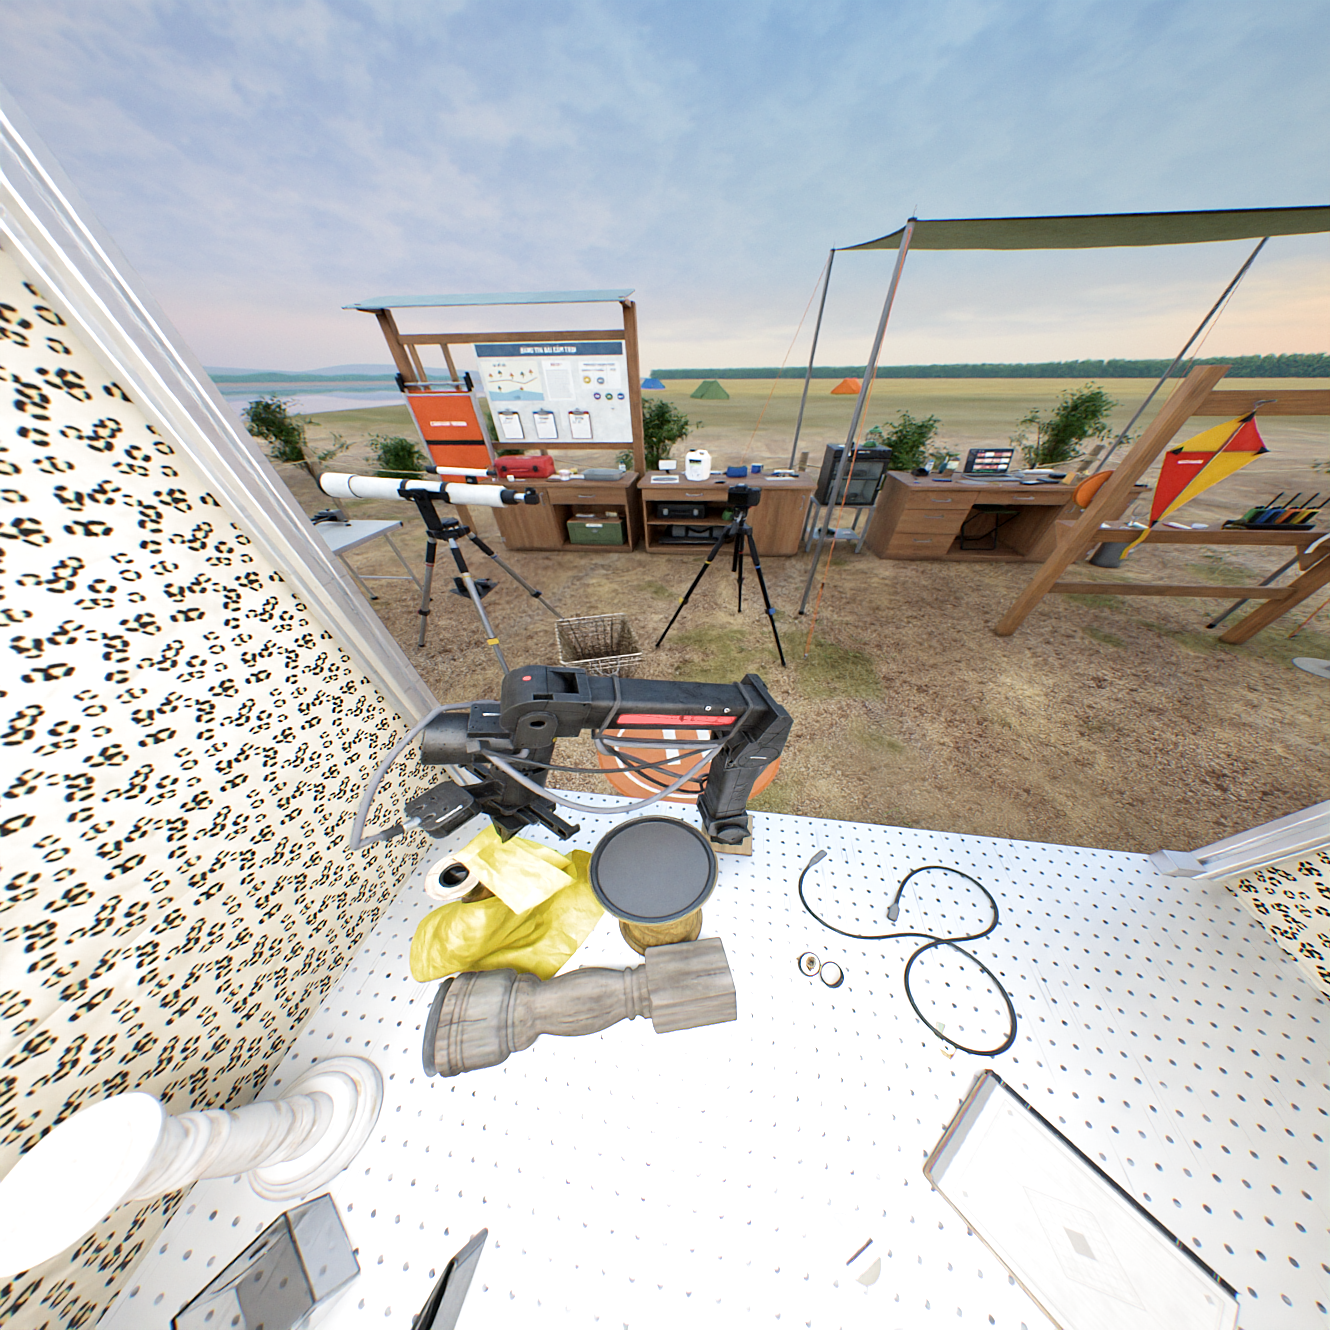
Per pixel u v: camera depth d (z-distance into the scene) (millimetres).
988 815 1559
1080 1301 363
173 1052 399
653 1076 495
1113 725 1951
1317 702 2072
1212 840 1467
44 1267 332
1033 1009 544
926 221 1528
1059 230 1680
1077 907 647
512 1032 472
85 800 324
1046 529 3377
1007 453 3367
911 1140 452
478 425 3581
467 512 4317
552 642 2622
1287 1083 485
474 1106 476
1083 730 1926
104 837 336
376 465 8300
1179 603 2976
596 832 763
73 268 264
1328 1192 420
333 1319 369
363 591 3293
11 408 271
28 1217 260
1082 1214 400
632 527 3852
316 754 508
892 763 1774
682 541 3853
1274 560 3634
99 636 321
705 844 464
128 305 294
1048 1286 369
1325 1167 433
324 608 480
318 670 497
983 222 1564
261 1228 413
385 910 652
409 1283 383
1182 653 2445
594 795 831
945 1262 389
